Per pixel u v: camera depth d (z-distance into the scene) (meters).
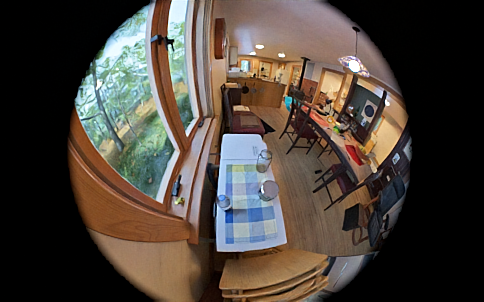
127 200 0.094
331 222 0.679
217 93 1.229
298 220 0.813
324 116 1.172
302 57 2.333
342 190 0.629
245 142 0.714
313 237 0.614
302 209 0.903
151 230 0.122
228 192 0.451
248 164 0.576
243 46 2.655
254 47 2.677
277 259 0.289
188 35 0.326
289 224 0.795
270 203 0.414
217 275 0.343
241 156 0.619
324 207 0.863
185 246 0.257
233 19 0.676
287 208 0.936
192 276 0.159
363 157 0.447
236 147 0.673
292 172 1.297
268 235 0.304
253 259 0.345
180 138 0.558
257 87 2.572
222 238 0.294
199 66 0.608
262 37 1.514
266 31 1.096
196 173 0.566
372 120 0.707
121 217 0.055
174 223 0.234
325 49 0.846
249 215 0.374
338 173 0.656
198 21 0.249
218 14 0.340
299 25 0.470
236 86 1.590
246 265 0.274
